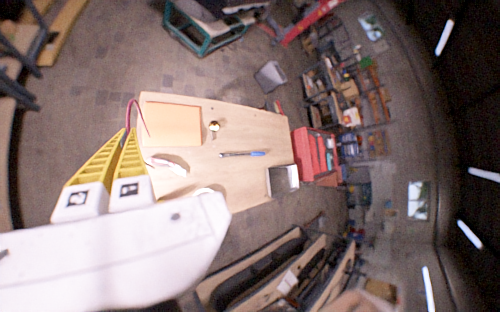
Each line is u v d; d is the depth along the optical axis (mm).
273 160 843
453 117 1733
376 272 2248
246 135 728
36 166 340
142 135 395
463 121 1390
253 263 1351
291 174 946
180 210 57
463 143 1506
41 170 367
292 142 1102
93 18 517
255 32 2140
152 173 417
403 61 2538
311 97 2635
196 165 535
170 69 1123
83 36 500
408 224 2811
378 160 3657
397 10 2095
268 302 866
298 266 1171
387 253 2693
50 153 423
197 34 1337
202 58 1379
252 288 1279
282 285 991
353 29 3460
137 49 878
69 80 494
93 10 491
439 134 2133
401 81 2745
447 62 1334
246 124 737
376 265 2460
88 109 632
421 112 2460
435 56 1661
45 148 395
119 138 90
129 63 844
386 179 3459
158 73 1041
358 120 2257
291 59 2907
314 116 2715
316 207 2707
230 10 783
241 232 1479
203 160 558
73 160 550
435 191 2256
